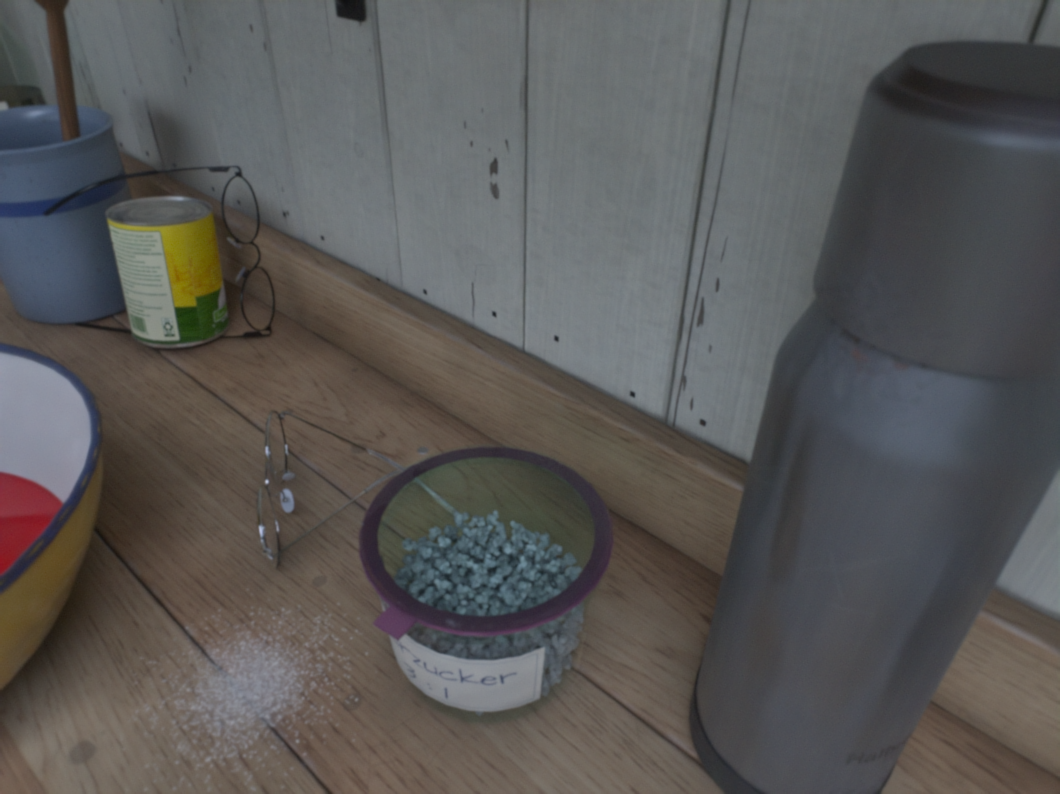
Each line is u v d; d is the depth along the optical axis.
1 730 0.360
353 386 0.589
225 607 0.419
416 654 0.342
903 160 0.184
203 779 0.342
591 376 0.476
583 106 0.392
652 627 0.412
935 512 0.216
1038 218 0.172
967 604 0.244
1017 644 0.332
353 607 0.420
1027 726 0.346
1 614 0.298
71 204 0.602
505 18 0.401
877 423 0.212
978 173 0.172
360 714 0.369
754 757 0.312
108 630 0.406
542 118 0.413
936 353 0.196
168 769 0.346
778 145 0.332
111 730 0.360
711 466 0.413
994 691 0.350
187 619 0.412
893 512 0.220
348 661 0.392
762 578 0.270
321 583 0.433
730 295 0.381
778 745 0.299
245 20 0.560
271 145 0.611
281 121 0.587
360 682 0.383
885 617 0.244
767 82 0.323
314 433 0.542
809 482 0.235
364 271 0.599
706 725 0.338
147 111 0.735
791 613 0.263
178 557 0.447
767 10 0.310
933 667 0.264
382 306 0.558
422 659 0.341
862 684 0.264
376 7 0.466
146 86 0.713
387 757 0.352
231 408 0.569
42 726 0.362
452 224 0.502
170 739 0.357
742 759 0.318
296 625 0.410
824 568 0.244
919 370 0.205
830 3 0.294
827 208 0.329
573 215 0.428
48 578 0.321
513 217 0.461
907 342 0.199
